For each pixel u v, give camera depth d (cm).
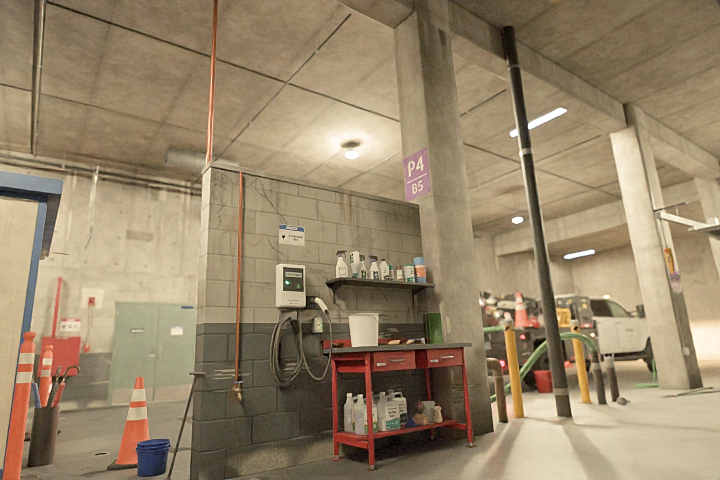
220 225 359.8
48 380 558.7
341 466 342.4
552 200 1435.7
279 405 354.7
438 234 473.9
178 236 1111.6
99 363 954.3
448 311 456.7
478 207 1474.5
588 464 314.1
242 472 327.0
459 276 478.3
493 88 802.0
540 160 1058.2
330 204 428.7
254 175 387.8
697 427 424.4
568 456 339.6
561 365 531.6
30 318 374.7
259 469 334.5
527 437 418.6
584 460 325.5
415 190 507.1
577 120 930.0
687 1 614.2
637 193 836.5
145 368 1002.5
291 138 951.3
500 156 1090.7
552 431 441.8
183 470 351.4
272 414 349.8
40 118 830.1
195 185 1166.4
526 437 418.9
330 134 941.9
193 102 802.1
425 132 504.3
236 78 739.5
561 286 2080.0
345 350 360.8
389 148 1018.8
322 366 384.7
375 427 360.4
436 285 464.5
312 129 917.6
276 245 385.1
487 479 290.2
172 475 337.2
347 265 424.2
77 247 978.8
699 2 616.8
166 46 656.5
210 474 314.2
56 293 927.7
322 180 1188.0
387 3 529.5
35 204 395.4
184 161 950.9
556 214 1592.0
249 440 335.1
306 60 665.5
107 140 923.7
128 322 1003.4
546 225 1669.0
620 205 1461.0
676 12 634.2
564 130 971.0
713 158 1134.1
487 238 1835.2
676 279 805.0
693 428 420.7
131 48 657.0
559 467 310.2
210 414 323.2
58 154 973.4
